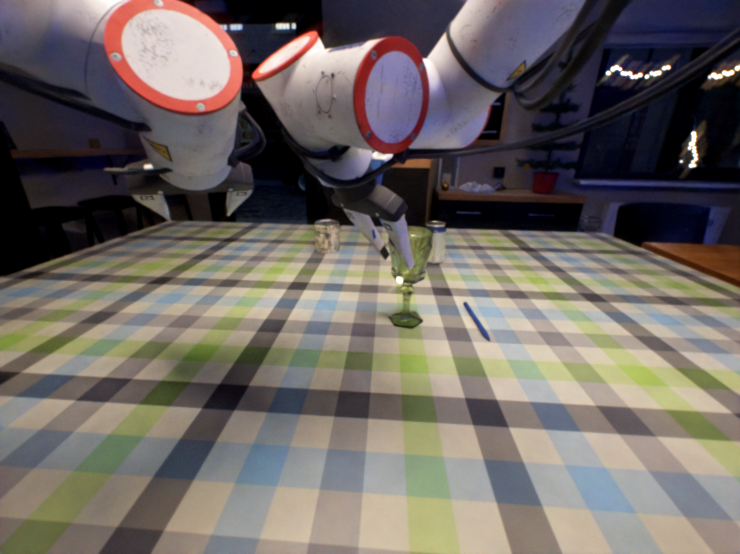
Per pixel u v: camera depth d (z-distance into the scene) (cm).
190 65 20.6
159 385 43.7
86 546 26.2
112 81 20.1
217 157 27.3
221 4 218.6
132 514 28.5
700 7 194.0
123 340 53.5
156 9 20.1
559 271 86.3
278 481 31.5
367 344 53.4
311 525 27.9
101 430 36.8
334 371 46.9
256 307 65.0
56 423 37.6
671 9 195.5
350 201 41.3
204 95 20.7
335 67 23.6
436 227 86.1
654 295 72.9
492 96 28.0
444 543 26.8
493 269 87.0
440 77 27.7
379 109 23.4
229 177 37.5
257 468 32.7
